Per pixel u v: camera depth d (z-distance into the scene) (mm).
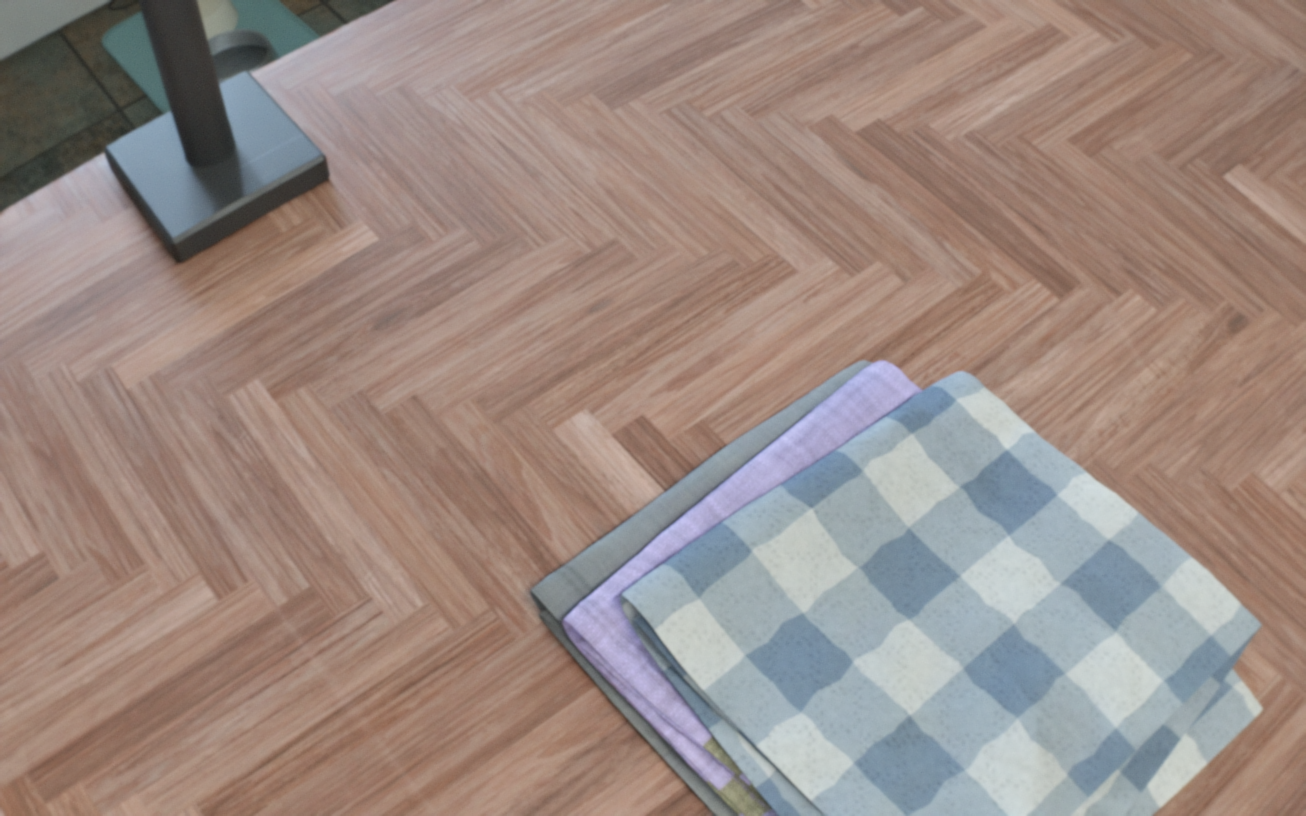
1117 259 451
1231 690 355
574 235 455
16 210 465
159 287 444
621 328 433
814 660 356
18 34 1885
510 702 363
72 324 435
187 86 428
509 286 443
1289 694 361
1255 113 495
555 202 463
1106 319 436
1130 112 493
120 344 430
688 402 417
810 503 373
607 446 408
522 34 513
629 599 356
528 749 355
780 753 341
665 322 434
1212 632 358
